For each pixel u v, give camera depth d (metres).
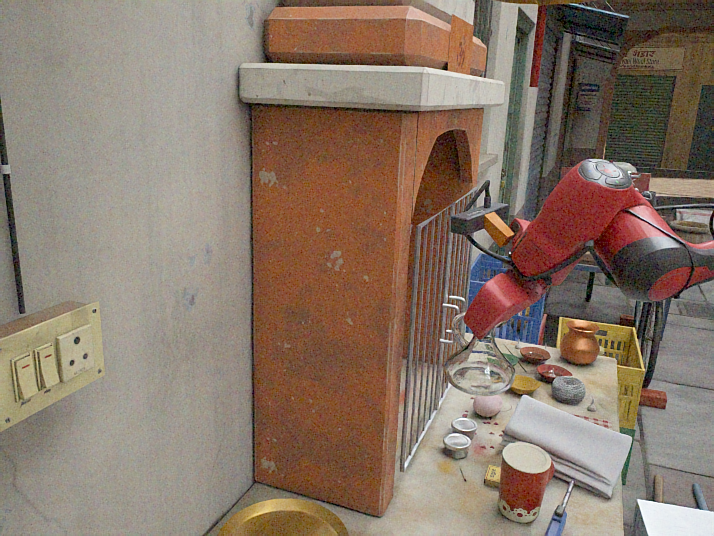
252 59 1.011
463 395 1.599
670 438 3.169
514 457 1.117
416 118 0.977
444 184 1.527
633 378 2.631
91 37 0.694
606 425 1.472
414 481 1.237
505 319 0.953
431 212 1.556
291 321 1.088
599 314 4.961
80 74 0.687
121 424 0.831
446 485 1.229
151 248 0.840
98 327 0.704
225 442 1.098
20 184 0.634
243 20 0.971
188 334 0.948
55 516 0.741
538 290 0.944
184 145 0.876
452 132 1.488
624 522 2.524
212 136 0.936
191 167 0.898
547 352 1.820
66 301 0.705
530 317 2.747
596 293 5.498
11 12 0.598
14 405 0.611
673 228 6.323
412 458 1.315
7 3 0.593
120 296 0.795
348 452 1.113
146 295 0.843
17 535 0.692
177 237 0.890
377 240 0.990
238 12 0.955
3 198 0.618
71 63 0.673
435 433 1.415
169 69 0.824
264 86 0.952
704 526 1.336
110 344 0.790
